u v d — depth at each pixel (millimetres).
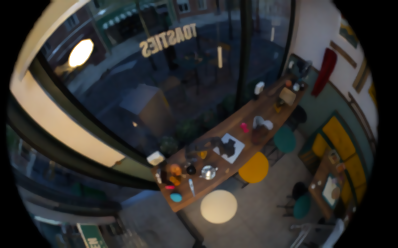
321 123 1068
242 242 944
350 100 417
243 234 1019
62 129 289
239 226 1107
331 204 354
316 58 715
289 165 1379
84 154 442
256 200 1260
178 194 659
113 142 554
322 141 990
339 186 390
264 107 927
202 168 767
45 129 217
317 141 1026
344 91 485
